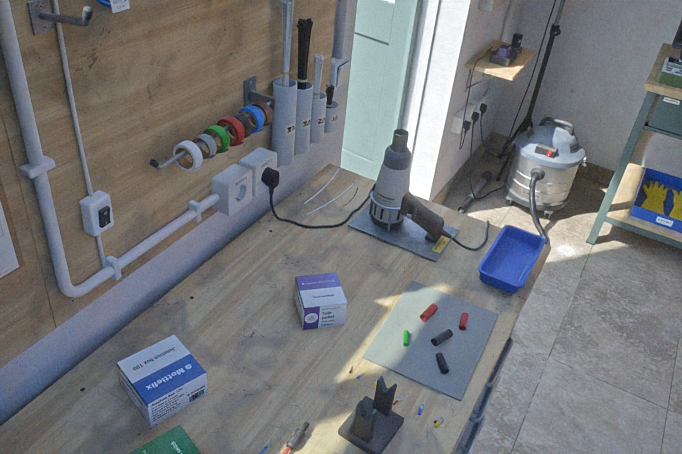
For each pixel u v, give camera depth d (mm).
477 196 3377
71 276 1049
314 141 1572
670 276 2961
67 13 858
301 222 1517
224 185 1300
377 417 1059
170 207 1221
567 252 3033
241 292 1299
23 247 937
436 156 2922
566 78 3440
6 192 875
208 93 1196
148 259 1219
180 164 1122
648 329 2648
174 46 1067
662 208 3030
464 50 2674
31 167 877
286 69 1350
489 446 2105
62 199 970
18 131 857
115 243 1117
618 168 2863
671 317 2724
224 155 1321
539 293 2772
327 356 1180
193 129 1196
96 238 1069
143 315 1221
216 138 1273
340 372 1151
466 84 2899
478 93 3171
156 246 1226
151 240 1177
